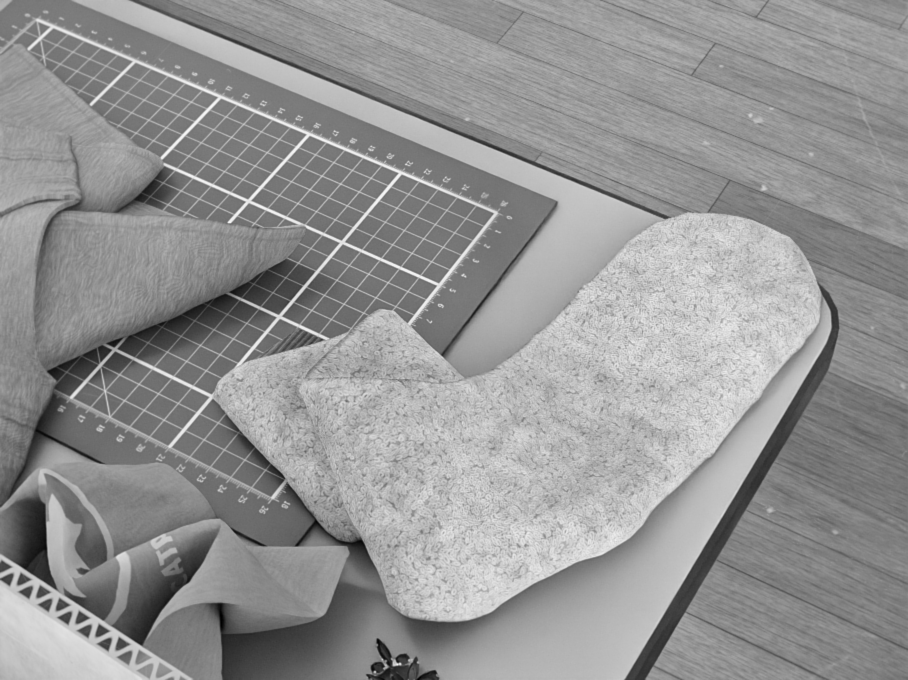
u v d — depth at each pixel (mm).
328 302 829
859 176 1915
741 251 837
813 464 1689
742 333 804
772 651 1569
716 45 2040
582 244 854
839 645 1572
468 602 715
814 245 1856
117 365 807
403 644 724
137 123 900
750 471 775
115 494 715
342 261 844
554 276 842
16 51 924
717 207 1888
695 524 758
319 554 729
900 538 1639
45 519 709
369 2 2085
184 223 810
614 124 1963
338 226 858
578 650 722
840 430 1713
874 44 2041
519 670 716
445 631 727
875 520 1651
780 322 808
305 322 822
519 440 754
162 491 721
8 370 782
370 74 2012
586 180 1912
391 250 848
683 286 825
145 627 685
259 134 895
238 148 889
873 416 1723
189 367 806
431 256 846
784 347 804
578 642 724
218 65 925
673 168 1923
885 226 1872
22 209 825
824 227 1871
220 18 2069
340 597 737
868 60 2025
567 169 1922
